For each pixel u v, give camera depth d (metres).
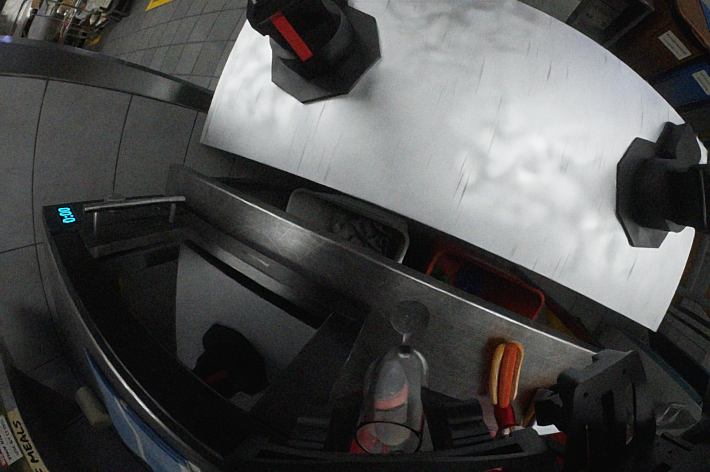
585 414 0.066
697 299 0.263
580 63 0.265
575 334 0.507
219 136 0.447
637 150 0.255
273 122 0.414
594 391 0.068
